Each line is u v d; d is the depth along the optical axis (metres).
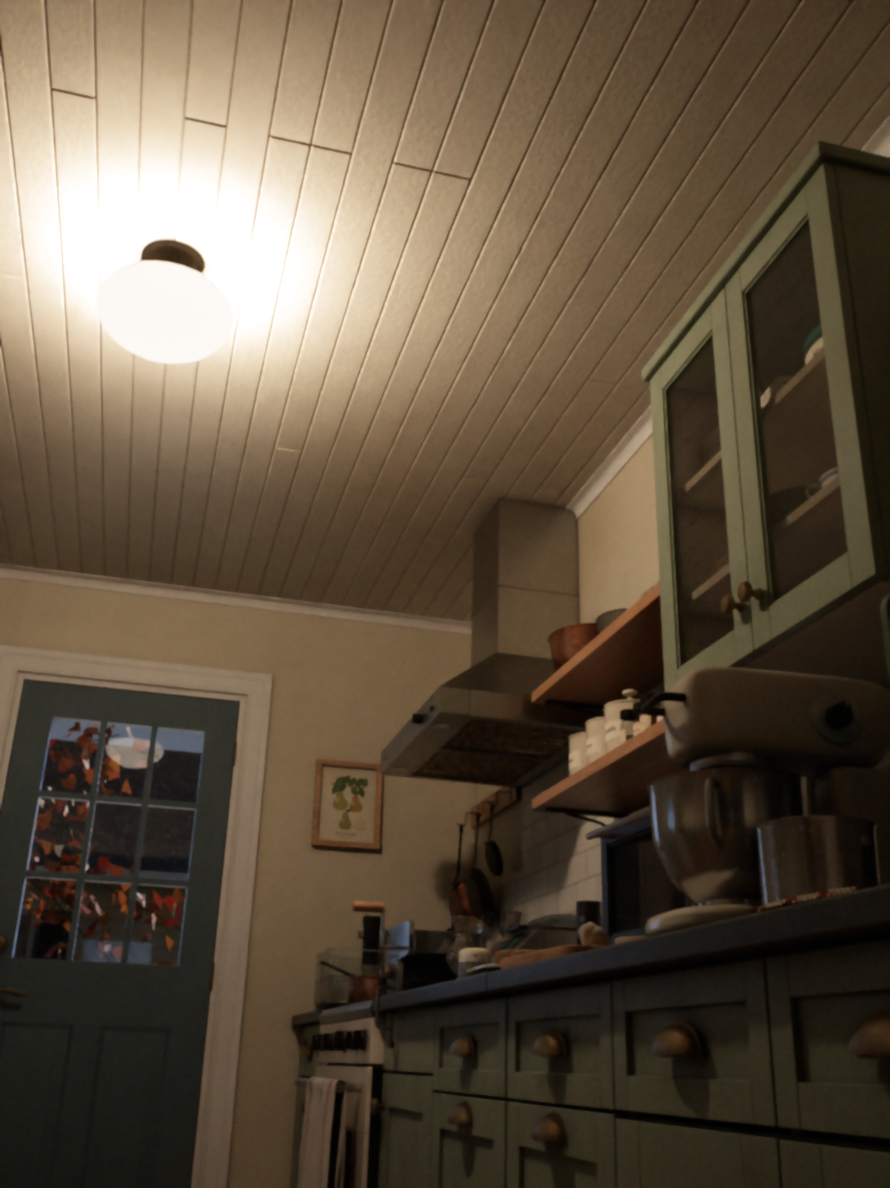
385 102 2.142
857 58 2.017
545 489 3.553
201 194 2.385
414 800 4.337
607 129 2.187
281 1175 3.755
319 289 2.666
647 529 3.098
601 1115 1.460
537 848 3.606
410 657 4.547
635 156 2.249
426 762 3.571
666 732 1.507
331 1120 2.649
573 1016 1.594
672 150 2.232
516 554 3.546
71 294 2.712
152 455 3.427
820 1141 1.041
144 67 2.083
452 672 4.571
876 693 1.494
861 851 1.174
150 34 2.016
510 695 3.109
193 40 2.025
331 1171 2.751
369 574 4.211
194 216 2.448
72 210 2.442
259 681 4.335
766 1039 1.112
